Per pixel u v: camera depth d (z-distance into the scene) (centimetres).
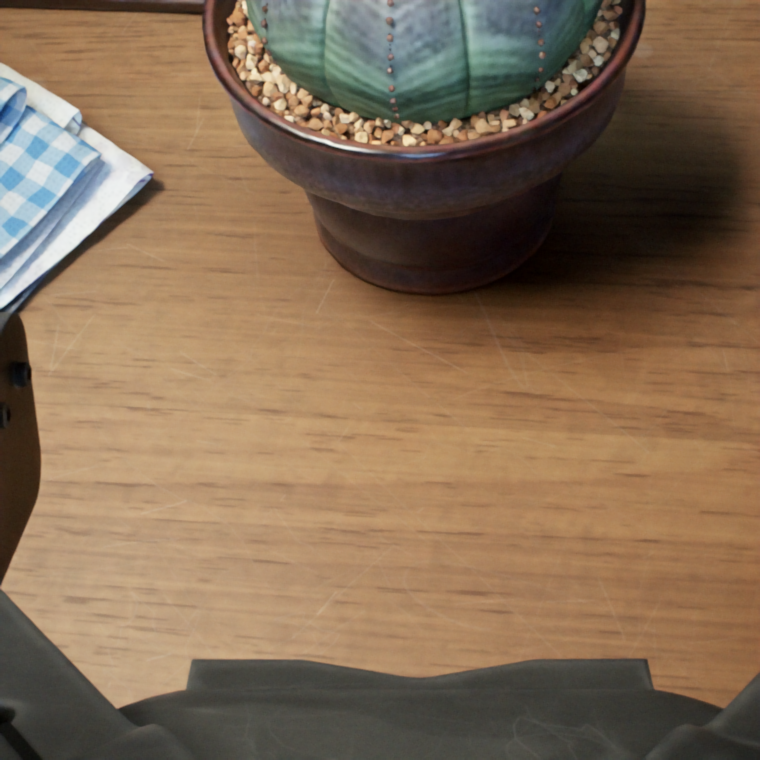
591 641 34.1
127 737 8.1
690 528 35.7
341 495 37.0
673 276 40.4
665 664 33.6
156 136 45.2
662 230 41.4
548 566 35.4
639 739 9.2
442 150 33.6
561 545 35.7
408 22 32.4
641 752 9.1
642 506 36.1
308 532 36.4
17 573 36.4
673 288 40.1
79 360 40.2
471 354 39.3
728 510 35.9
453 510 36.5
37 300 41.6
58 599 35.9
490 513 36.4
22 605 35.8
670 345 39.0
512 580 35.2
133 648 34.9
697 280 40.2
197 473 37.7
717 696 33.1
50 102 44.3
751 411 37.5
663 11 46.8
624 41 35.3
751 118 43.7
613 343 39.2
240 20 37.4
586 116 35.4
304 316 40.5
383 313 40.4
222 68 35.8
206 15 37.1
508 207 38.4
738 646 33.7
